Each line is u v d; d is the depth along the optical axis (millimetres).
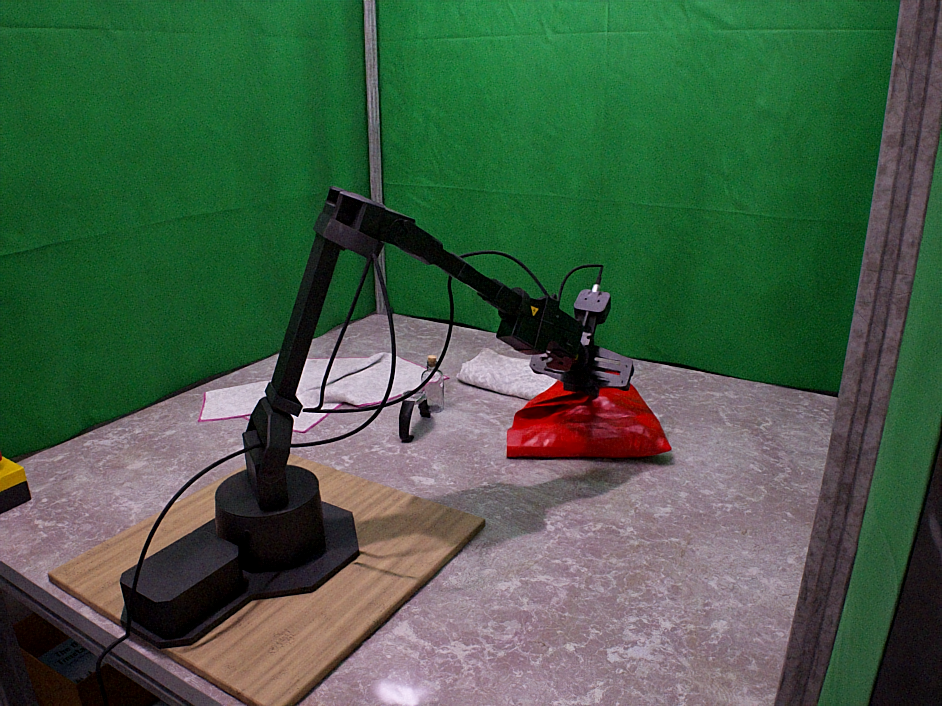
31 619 1770
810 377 1384
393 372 759
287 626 763
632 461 1130
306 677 695
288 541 832
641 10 1342
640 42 1361
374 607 794
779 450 1158
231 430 1235
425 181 1710
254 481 835
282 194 1538
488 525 967
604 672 718
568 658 737
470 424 1257
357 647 753
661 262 1464
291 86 1489
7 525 955
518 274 1650
